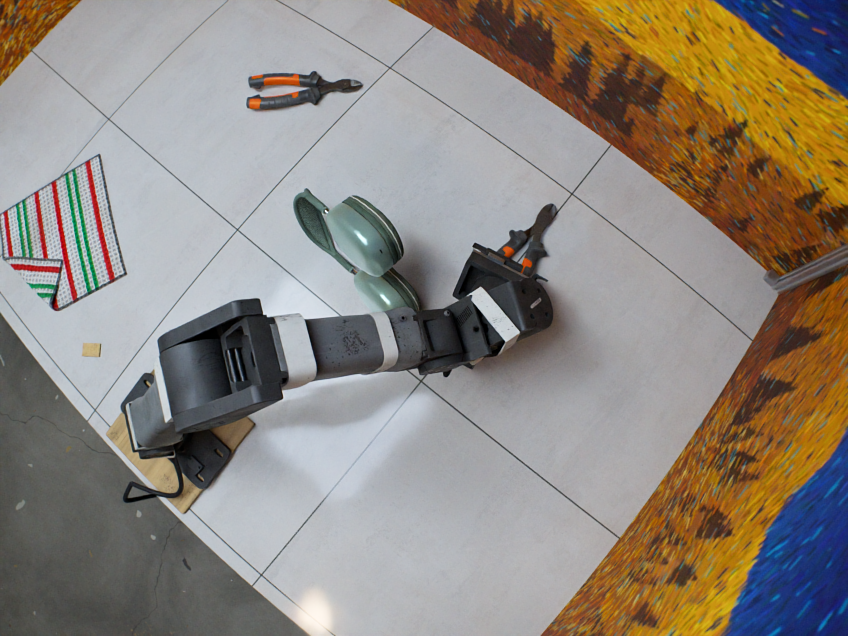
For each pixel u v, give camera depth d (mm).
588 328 839
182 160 897
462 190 879
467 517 794
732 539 516
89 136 913
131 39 950
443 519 794
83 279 861
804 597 357
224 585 1472
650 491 795
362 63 923
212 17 952
